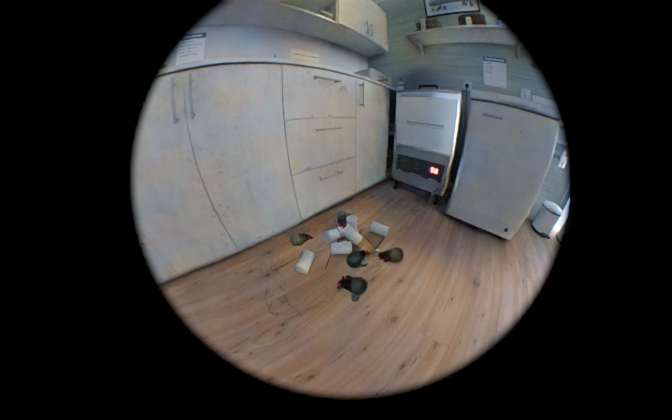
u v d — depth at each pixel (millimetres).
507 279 303
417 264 536
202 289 294
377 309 368
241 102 370
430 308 334
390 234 737
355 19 743
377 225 729
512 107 345
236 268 461
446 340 203
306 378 131
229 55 511
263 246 623
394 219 856
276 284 440
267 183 550
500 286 294
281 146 550
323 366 176
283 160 576
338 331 294
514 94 499
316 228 790
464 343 166
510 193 450
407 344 230
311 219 865
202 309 217
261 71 372
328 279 494
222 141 366
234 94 339
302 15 538
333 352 223
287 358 181
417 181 1027
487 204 570
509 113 361
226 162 399
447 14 532
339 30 789
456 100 627
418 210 927
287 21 570
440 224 769
